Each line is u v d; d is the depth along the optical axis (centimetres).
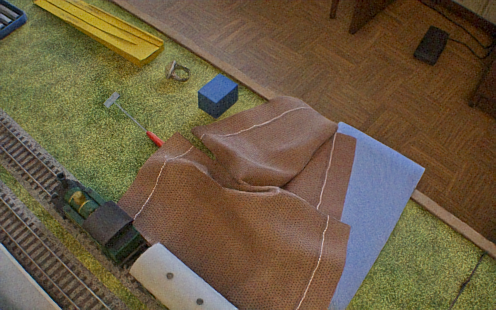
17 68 54.2
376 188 47.7
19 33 57.4
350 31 177.2
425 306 42.1
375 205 46.7
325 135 48.8
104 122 50.6
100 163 48.0
